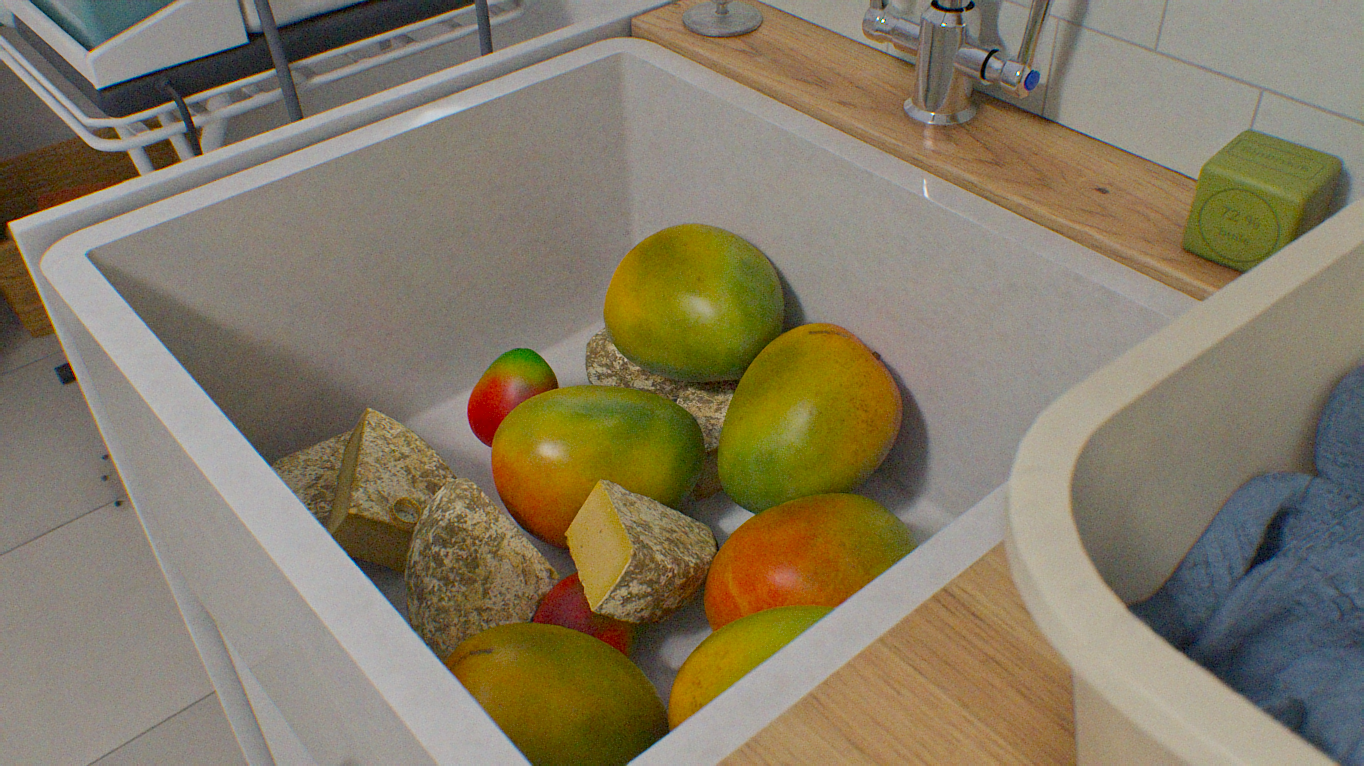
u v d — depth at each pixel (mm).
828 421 836
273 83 2130
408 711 506
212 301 868
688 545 824
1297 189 675
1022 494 371
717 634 702
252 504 603
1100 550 428
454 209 973
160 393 673
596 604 767
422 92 943
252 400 930
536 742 661
